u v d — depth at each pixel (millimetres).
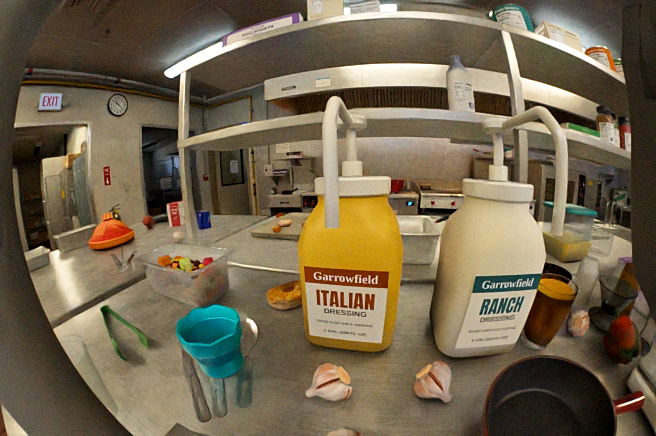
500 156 241
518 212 214
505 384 170
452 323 258
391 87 1885
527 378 166
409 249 615
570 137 338
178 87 2726
